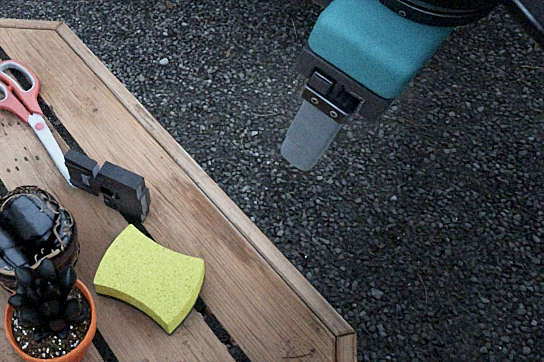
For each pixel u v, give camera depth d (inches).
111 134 32.07
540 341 51.17
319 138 15.08
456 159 62.40
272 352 24.32
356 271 57.32
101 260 27.90
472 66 68.93
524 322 52.29
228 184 65.18
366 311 55.11
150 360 24.91
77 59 35.72
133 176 27.44
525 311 52.68
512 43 69.89
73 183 29.96
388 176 62.36
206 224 28.10
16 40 37.55
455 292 54.79
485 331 52.36
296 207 62.10
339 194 62.26
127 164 30.78
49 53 36.40
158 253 26.47
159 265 26.14
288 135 15.84
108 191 28.89
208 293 26.17
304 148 15.69
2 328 26.76
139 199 27.46
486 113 64.91
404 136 65.02
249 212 62.72
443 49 70.97
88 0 86.42
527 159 61.27
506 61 68.59
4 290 27.81
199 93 72.92
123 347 25.40
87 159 28.67
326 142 15.00
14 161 32.06
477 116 64.94
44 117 33.51
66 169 30.96
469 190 60.28
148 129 31.92
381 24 12.69
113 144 31.66
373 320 54.36
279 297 25.57
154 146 31.16
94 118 32.89
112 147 31.56
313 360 23.89
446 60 69.96
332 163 64.37
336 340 24.30
